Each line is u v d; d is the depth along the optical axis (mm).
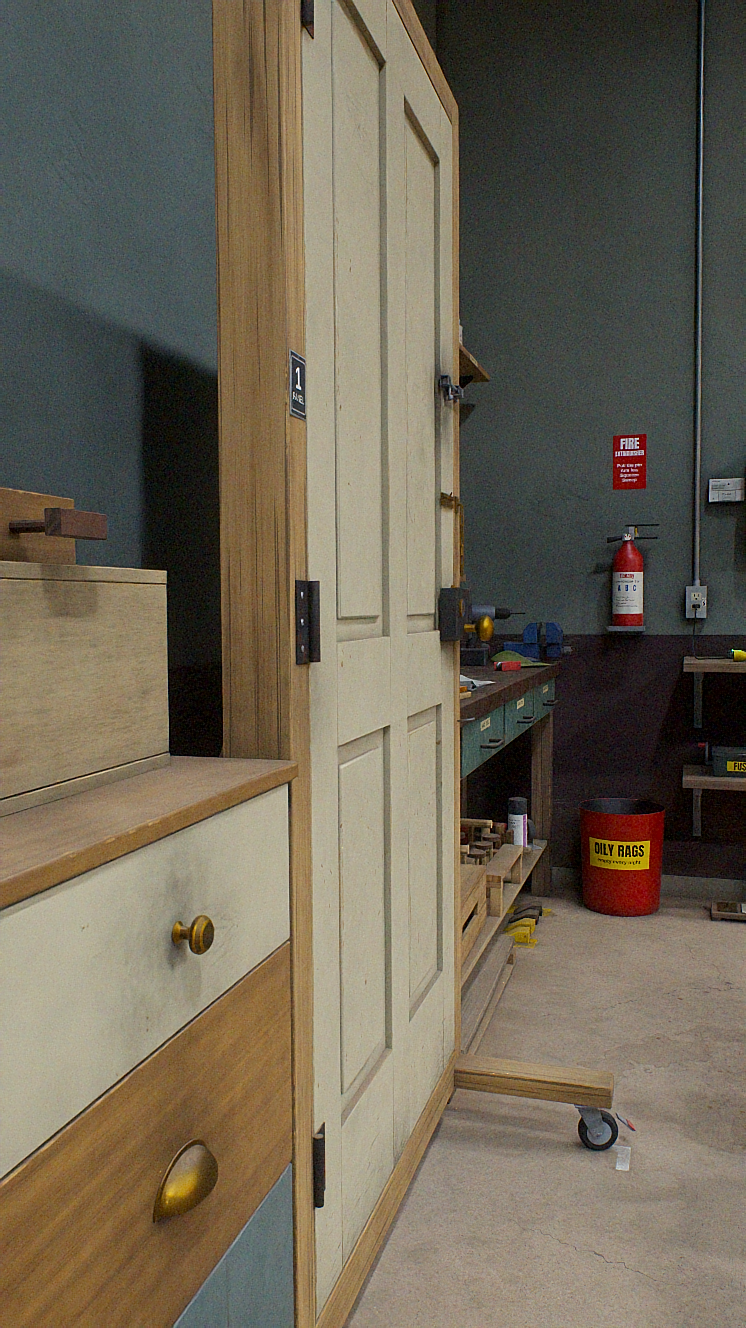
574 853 3917
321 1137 1282
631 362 3759
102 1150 802
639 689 3809
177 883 916
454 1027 2092
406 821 1710
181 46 1986
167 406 1946
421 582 1818
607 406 3794
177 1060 919
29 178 1537
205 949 901
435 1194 1901
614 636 3827
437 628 1953
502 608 3581
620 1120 2040
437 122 1880
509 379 3900
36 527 932
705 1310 1585
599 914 3600
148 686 1110
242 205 1184
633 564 3685
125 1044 834
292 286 1191
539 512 3892
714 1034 2594
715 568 3708
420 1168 1989
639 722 3816
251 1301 1080
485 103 3872
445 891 2000
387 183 1567
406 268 1704
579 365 3817
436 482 1938
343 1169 1403
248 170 1180
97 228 1713
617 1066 2420
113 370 1764
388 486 1591
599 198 3763
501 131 3859
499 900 2867
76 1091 767
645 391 3750
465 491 3976
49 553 1000
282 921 1153
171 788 1009
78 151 1658
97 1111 795
